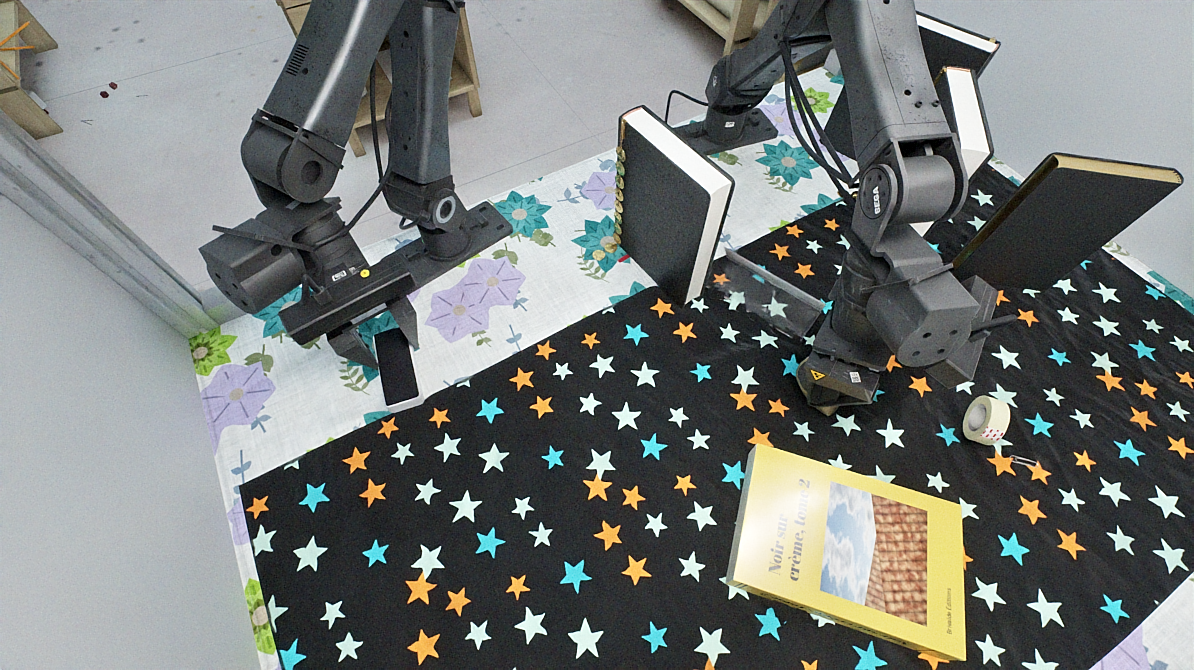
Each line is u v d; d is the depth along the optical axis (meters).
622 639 0.537
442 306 0.743
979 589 0.562
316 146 0.480
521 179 1.926
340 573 0.565
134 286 0.617
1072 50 0.756
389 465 0.626
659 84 2.217
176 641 0.430
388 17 0.489
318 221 0.538
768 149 0.912
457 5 0.559
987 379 0.689
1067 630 0.543
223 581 0.531
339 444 0.639
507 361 0.698
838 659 0.529
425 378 0.686
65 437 0.420
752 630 0.542
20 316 0.435
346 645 0.532
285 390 0.676
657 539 0.586
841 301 0.542
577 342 0.713
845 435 0.639
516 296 0.752
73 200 0.519
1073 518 0.600
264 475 0.619
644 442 0.643
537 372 0.690
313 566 0.570
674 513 0.600
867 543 0.550
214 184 1.903
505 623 0.543
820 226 0.822
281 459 0.630
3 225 0.467
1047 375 0.693
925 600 0.523
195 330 0.709
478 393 0.674
